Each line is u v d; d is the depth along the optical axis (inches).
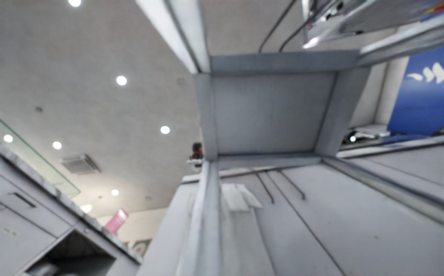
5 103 78.59
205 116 10.46
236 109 11.68
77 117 83.24
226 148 13.52
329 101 11.50
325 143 12.14
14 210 20.36
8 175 20.78
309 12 27.65
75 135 88.89
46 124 85.00
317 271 8.79
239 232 11.75
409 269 8.10
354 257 9.14
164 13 3.33
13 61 68.95
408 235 9.78
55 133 87.97
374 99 81.23
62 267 33.45
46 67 70.45
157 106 80.93
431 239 9.31
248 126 12.45
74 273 31.44
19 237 20.07
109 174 104.89
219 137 12.93
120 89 76.11
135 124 86.03
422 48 6.34
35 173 23.13
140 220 114.09
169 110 82.19
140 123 85.77
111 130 87.67
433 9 24.69
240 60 8.74
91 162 98.53
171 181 109.44
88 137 89.73
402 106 63.61
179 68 71.73
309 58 8.76
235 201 13.27
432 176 14.61
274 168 21.89
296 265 9.31
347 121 10.87
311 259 9.48
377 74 74.78
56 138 89.67
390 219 11.10
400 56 7.41
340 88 10.30
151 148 94.56
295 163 12.78
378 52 7.74
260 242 10.81
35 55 67.92
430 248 8.86
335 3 19.26
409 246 9.16
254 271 9.03
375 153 20.84
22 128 85.97
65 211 25.98
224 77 10.48
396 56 7.55
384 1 19.13
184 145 93.89
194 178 23.17
